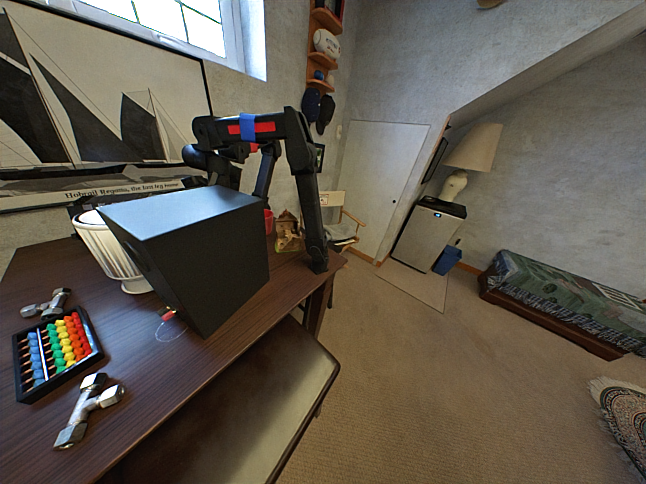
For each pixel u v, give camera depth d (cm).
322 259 49.6
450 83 105.7
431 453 78.7
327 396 92.7
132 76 58.9
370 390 97.4
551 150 139.1
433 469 74.5
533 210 159.0
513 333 142.4
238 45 94.6
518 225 169.8
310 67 109.8
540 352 129.9
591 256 145.4
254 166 113.4
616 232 132.2
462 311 156.8
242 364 45.1
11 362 26.8
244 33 92.0
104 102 56.9
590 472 77.5
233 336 35.5
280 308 42.6
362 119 149.3
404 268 202.5
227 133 36.5
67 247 51.2
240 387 40.9
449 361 116.5
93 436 21.9
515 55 85.8
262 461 32.1
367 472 71.9
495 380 109.2
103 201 47.1
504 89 104.9
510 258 161.9
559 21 74.0
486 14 86.5
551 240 158.3
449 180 166.5
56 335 30.4
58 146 53.8
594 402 103.7
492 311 161.2
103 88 55.5
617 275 139.4
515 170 157.1
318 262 52.1
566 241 152.2
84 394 23.8
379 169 156.4
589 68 114.0
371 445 78.9
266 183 73.6
